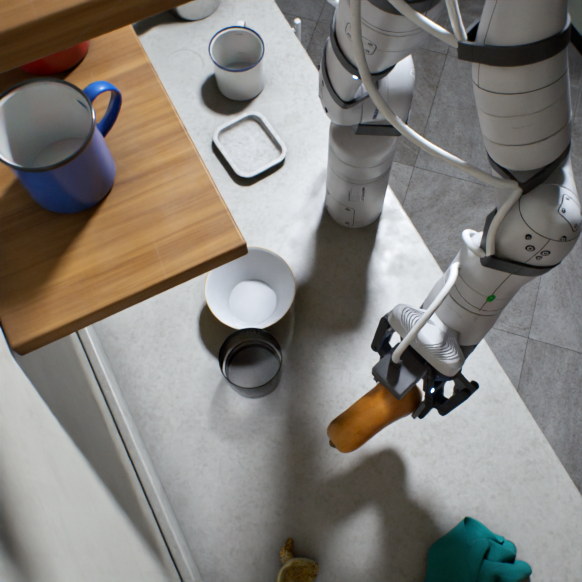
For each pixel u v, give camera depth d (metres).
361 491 0.923
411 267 1.034
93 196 0.596
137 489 0.823
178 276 0.592
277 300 1.005
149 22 1.176
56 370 0.701
